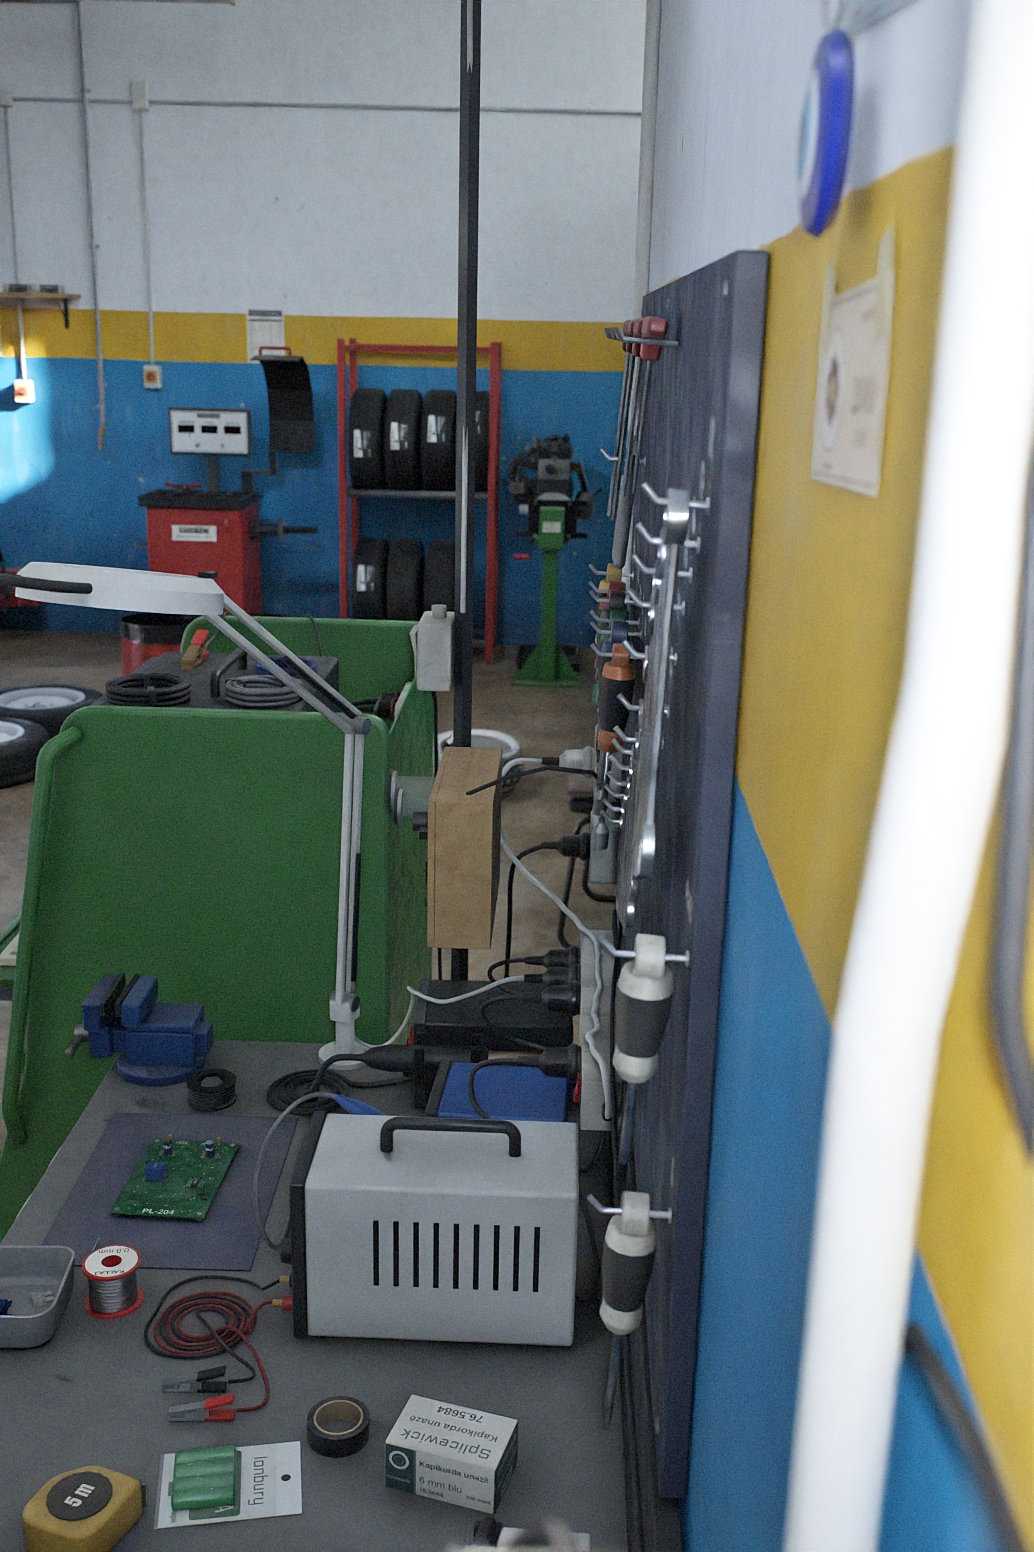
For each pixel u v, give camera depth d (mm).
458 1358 1364
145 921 2024
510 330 8391
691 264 1211
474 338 1674
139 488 8717
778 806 635
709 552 792
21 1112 2116
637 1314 915
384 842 1981
